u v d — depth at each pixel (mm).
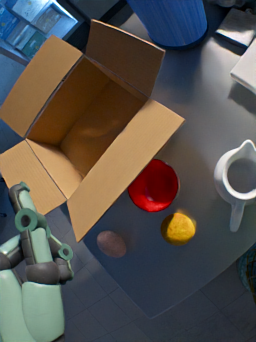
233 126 436
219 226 431
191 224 439
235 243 411
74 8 1446
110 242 475
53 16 1520
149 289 479
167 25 401
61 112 541
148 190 491
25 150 493
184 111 487
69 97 523
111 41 378
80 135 598
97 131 575
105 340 1424
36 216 102
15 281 87
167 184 476
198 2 353
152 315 466
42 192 437
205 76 470
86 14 1452
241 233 408
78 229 357
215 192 442
